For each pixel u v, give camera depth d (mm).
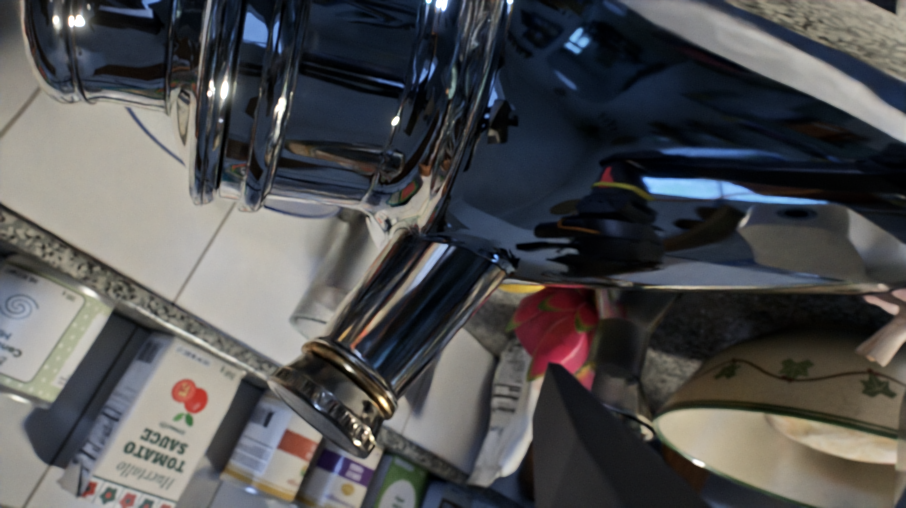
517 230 137
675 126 130
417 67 125
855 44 151
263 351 511
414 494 704
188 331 451
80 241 399
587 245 145
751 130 138
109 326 484
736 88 133
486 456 579
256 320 505
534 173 127
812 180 150
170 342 466
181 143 136
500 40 117
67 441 464
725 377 387
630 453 55
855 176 155
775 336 402
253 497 594
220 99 115
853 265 179
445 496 744
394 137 132
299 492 596
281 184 142
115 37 124
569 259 149
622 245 148
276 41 112
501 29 116
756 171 143
